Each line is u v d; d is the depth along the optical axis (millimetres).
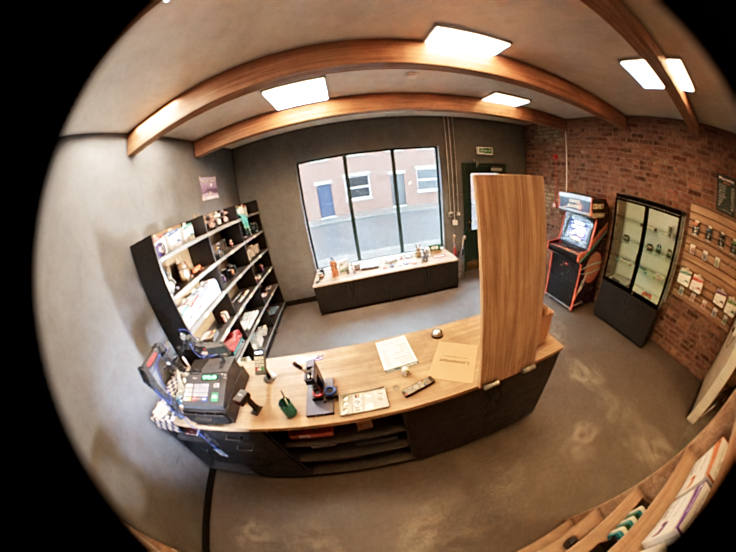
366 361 1380
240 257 2612
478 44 1009
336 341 2981
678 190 1231
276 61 864
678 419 808
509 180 830
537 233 927
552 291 3258
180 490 550
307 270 3821
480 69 1185
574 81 1276
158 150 1043
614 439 1112
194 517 464
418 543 814
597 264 2715
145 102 454
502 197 842
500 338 1027
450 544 780
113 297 637
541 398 1804
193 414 782
